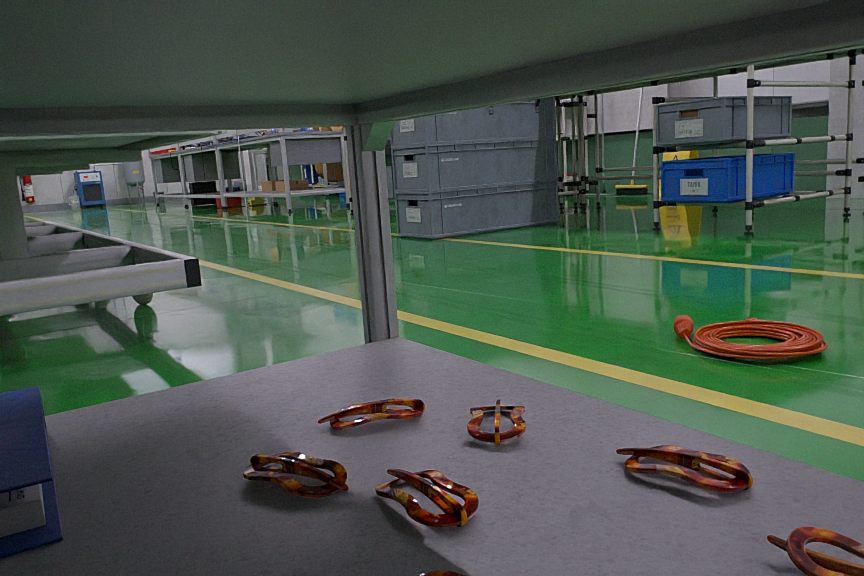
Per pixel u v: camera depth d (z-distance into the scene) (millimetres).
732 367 1465
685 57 561
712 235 3556
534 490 556
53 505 579
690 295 2186
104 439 728
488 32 496
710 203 3751
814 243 3070
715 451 604
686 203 3872
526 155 4484
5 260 2322
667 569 441
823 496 517
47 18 368
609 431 662
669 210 5069
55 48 450
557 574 443
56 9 350
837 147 5080
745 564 440
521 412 693
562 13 446
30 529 541
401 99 912
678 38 563
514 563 458
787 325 1646
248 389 863
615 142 7225
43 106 771
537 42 555
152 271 1955
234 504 566
